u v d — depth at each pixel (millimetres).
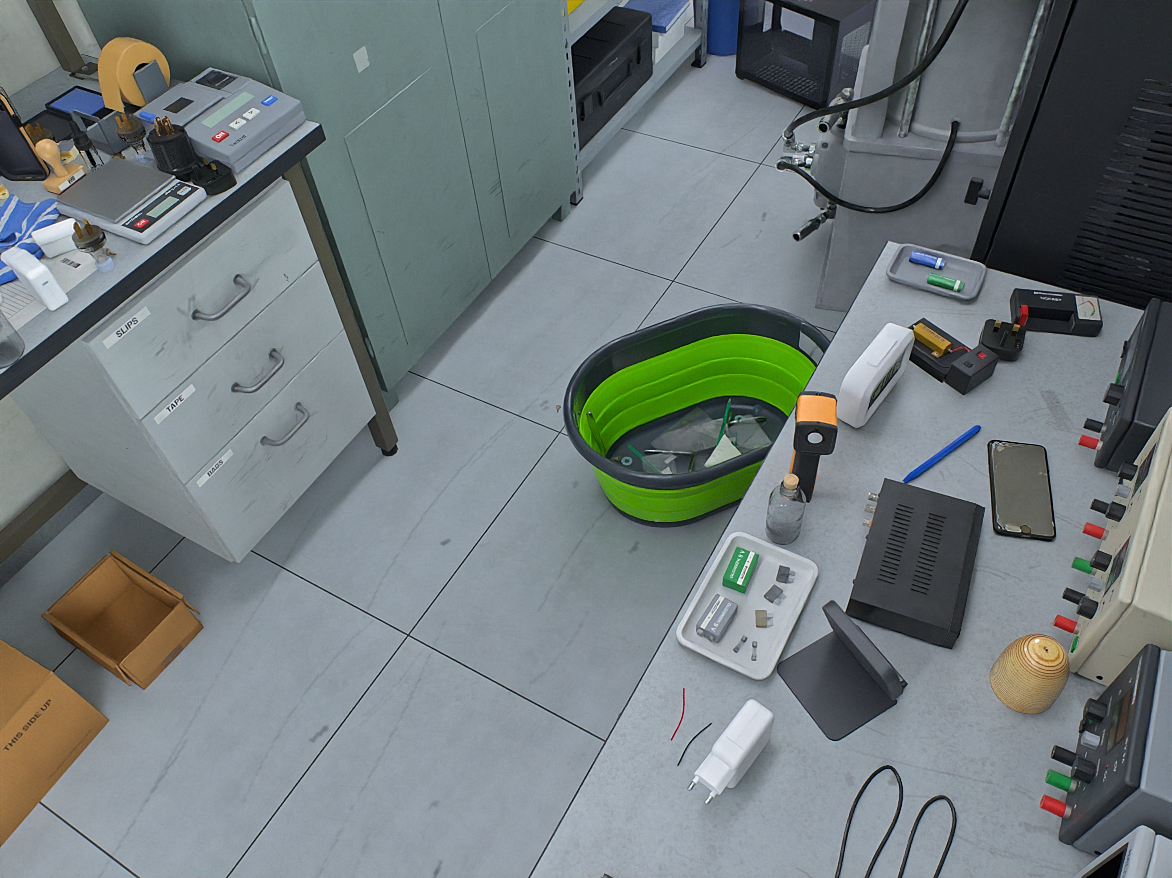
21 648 1887
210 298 1477
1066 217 1236
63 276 1292
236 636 1870
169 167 1391
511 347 2351
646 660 1773
